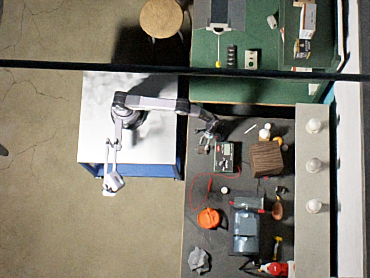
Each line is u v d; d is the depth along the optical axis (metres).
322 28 3.624
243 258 4.062
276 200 4.151
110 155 4.296
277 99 4.286
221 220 4.136
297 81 3.853
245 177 4.204
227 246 4.088
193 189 4.201
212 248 4.090
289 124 4.285
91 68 2.453
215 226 4.045
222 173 4.220
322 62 3.569
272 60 4.363
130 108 4.014
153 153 4.283
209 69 2.423
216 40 4.426
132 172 4.833
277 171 4.050
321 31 3.619
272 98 4.290
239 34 4.429
